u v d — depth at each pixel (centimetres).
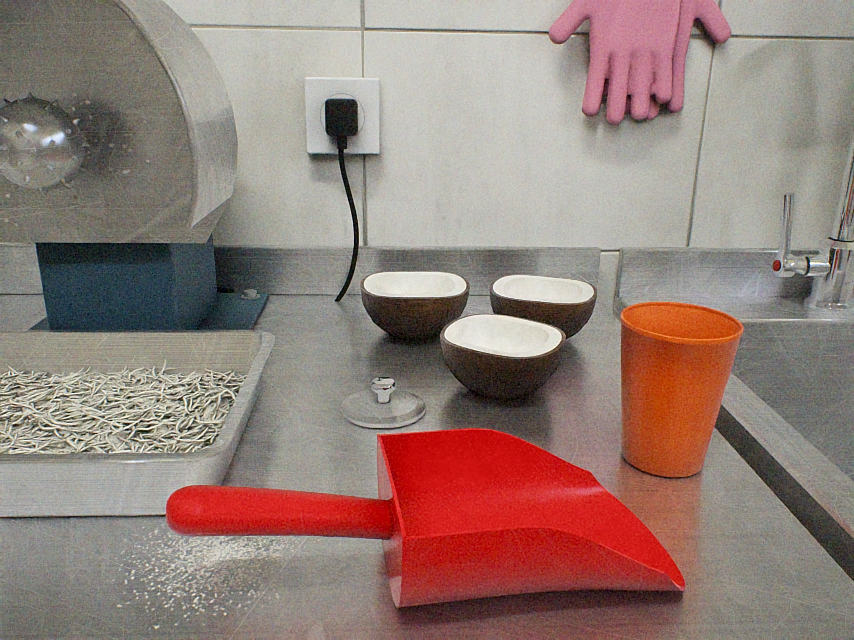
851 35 83.1
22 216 59.1
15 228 59.4
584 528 43.1
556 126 84.9
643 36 79.1
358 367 66.5
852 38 83.4
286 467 49.7
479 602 37.3
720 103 84.9
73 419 51.7
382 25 80.5
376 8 79.9
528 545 33.9
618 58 79.7
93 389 55.5
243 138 83.8
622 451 51.6
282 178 85.5
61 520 43.5
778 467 51.9
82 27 54.8
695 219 89.3
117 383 56.4
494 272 87.6
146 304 65.9
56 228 59.6
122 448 47.6
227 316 77.2
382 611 36.6
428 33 81.0
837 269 83.5
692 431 47.6
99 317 66.1
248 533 35.4
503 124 84.6
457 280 74.8
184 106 44.7
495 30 81.3
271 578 38.8
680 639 35.1
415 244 88.7
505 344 64.6
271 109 82.9
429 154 85.3
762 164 87.5
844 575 39.8
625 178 87.3
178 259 66.4
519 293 76.9
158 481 42.6
